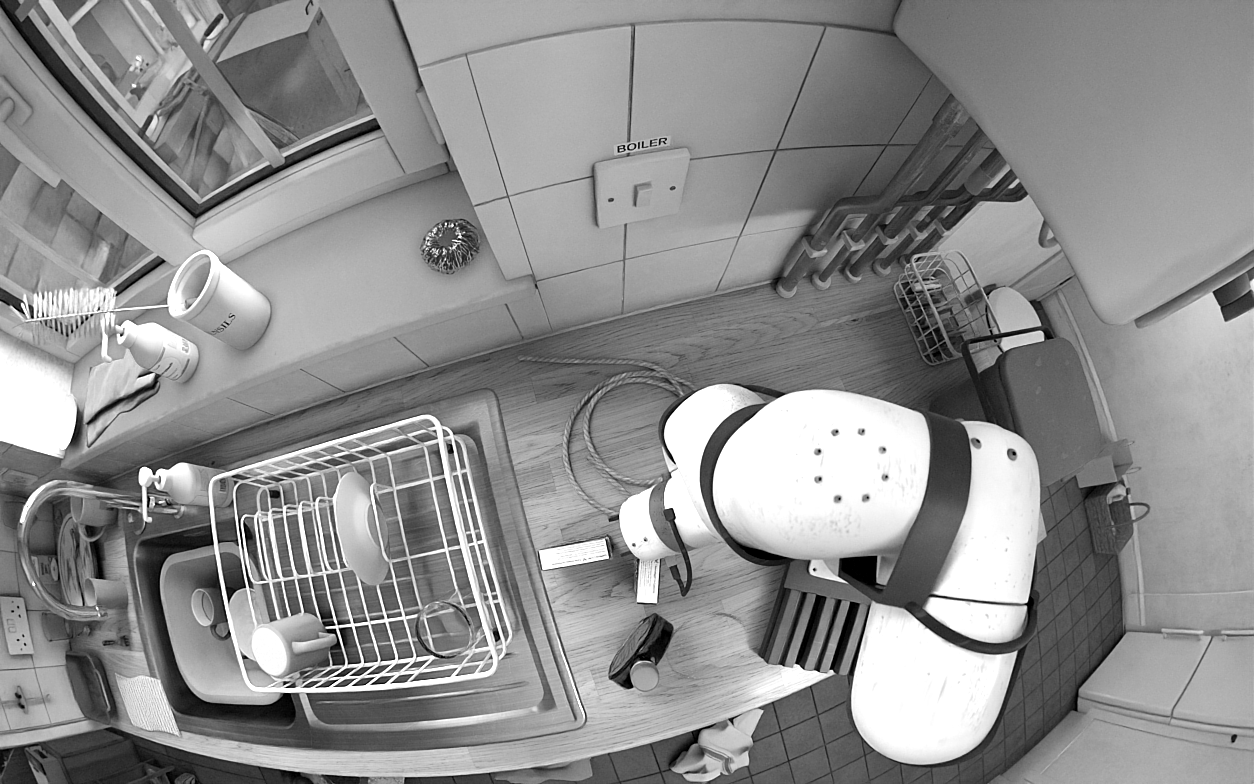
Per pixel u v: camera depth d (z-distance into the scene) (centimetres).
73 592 40.5
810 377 63.3
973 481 14.2
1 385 22.1
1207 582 72.1
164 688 41.5
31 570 16.8
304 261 48.0
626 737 47.9
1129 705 77.1
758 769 117.0
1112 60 9.0
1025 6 12.2
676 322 65.1
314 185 42.1
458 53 21.2
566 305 57.1
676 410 32.9
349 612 49.2
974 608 12.8
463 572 54.2
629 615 53.1
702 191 41.6
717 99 30.0
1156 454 114.4
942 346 63.1
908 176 33.9
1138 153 10.3
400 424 47.1
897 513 14.4
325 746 43.4
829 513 15.1
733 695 49.9
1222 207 6.2
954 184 49.4
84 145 17.4
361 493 46.3
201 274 37.1
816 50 26.2
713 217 46.6
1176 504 100.2
